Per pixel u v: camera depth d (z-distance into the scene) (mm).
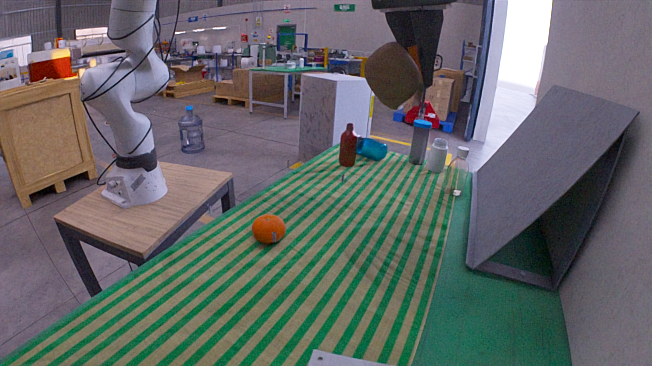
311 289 369
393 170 750
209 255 414
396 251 450
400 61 322
